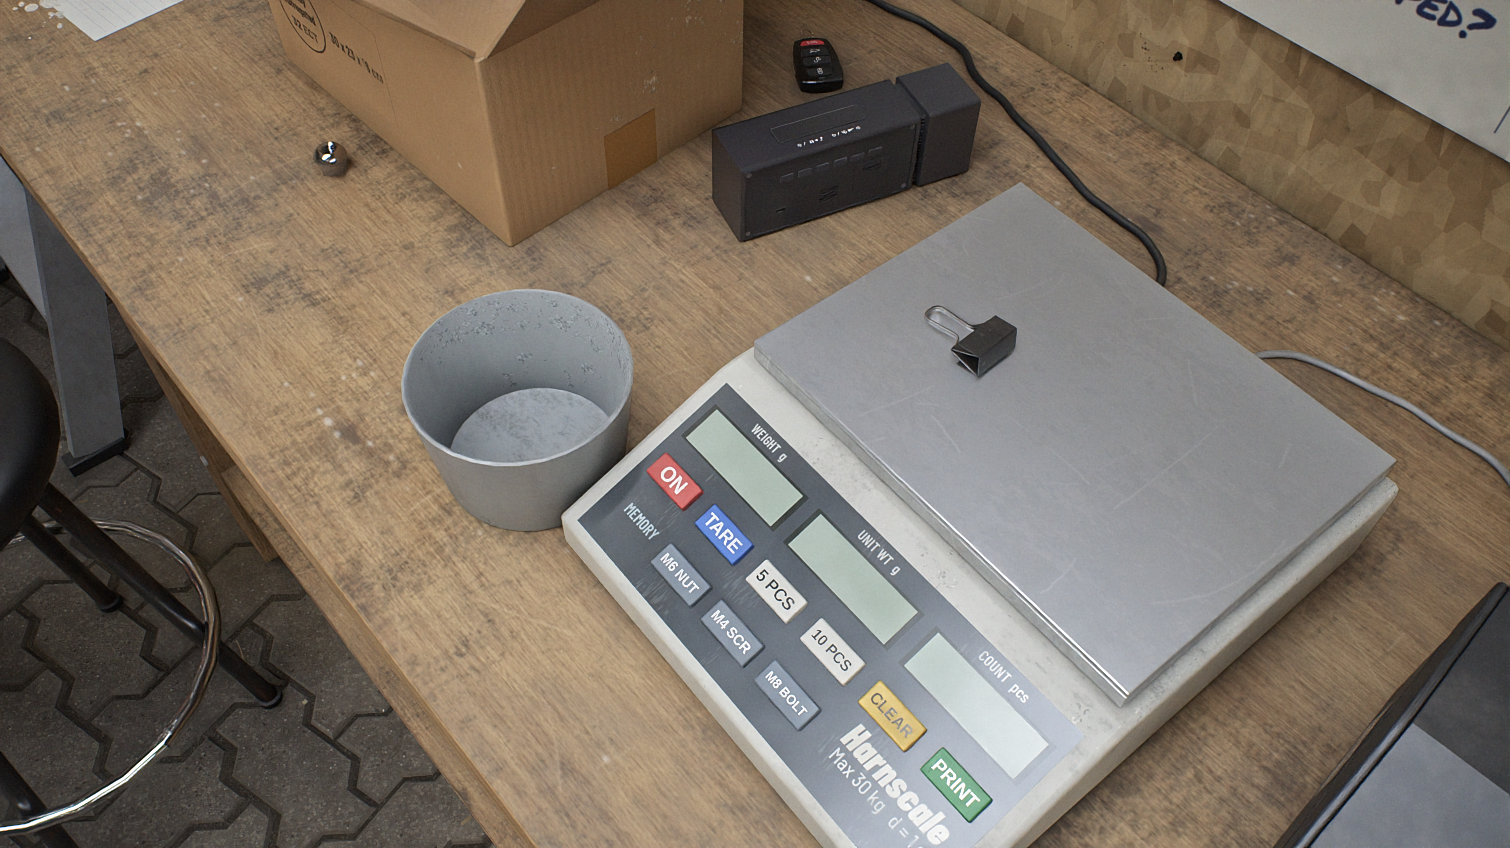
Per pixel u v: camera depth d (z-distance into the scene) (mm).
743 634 661
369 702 1631
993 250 770
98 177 939
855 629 651
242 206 924
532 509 730
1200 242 923
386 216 921
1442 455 809
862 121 891
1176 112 986
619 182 946
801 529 680
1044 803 595
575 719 686
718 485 704
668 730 684
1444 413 830
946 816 603
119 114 983
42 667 1657
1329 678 712
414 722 1387
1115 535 647
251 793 1561
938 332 729
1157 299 748
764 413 714
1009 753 607
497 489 709
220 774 1570
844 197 924
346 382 825
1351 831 530
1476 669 561
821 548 673
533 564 745
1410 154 853
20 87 1000
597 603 730
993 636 631
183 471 1844
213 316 858
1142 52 981
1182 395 704
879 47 1057
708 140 980
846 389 701
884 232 922
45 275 1624
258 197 930
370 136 974
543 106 841
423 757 1588
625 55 869
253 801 1554
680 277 890
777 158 865
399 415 810
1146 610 620
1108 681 601
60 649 1667
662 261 899
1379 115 856
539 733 681
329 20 916
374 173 948
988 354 699
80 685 1637
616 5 834
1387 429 821
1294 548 644
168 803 1545
